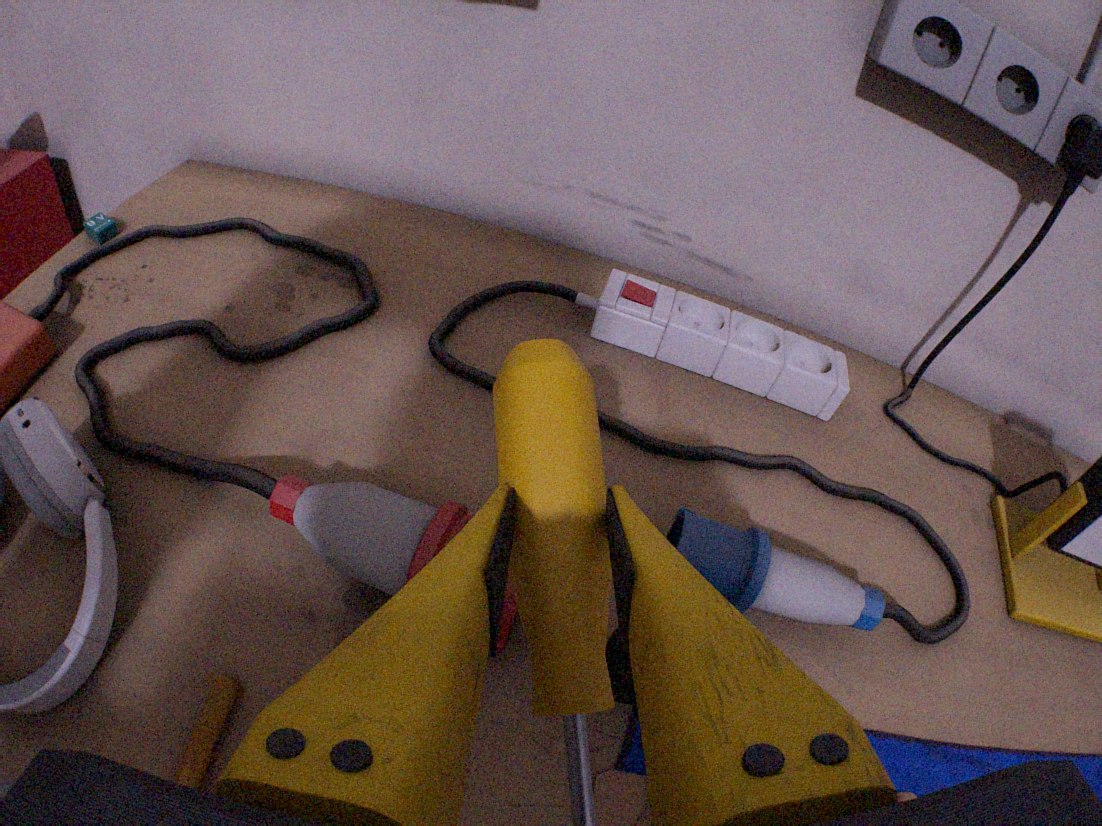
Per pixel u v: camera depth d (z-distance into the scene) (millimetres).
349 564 260
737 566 284
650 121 426
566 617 135
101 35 473
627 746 254
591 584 139
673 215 482
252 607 272
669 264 519
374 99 480
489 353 425
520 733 254
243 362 385
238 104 518
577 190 494
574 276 506
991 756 249
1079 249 336
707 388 435
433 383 398
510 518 136
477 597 92
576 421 155
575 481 147
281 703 56
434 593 86
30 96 571
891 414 444
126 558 271
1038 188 324
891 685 286
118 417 334
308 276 458
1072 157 250
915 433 432
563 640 134
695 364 437
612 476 367
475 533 114
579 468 149
